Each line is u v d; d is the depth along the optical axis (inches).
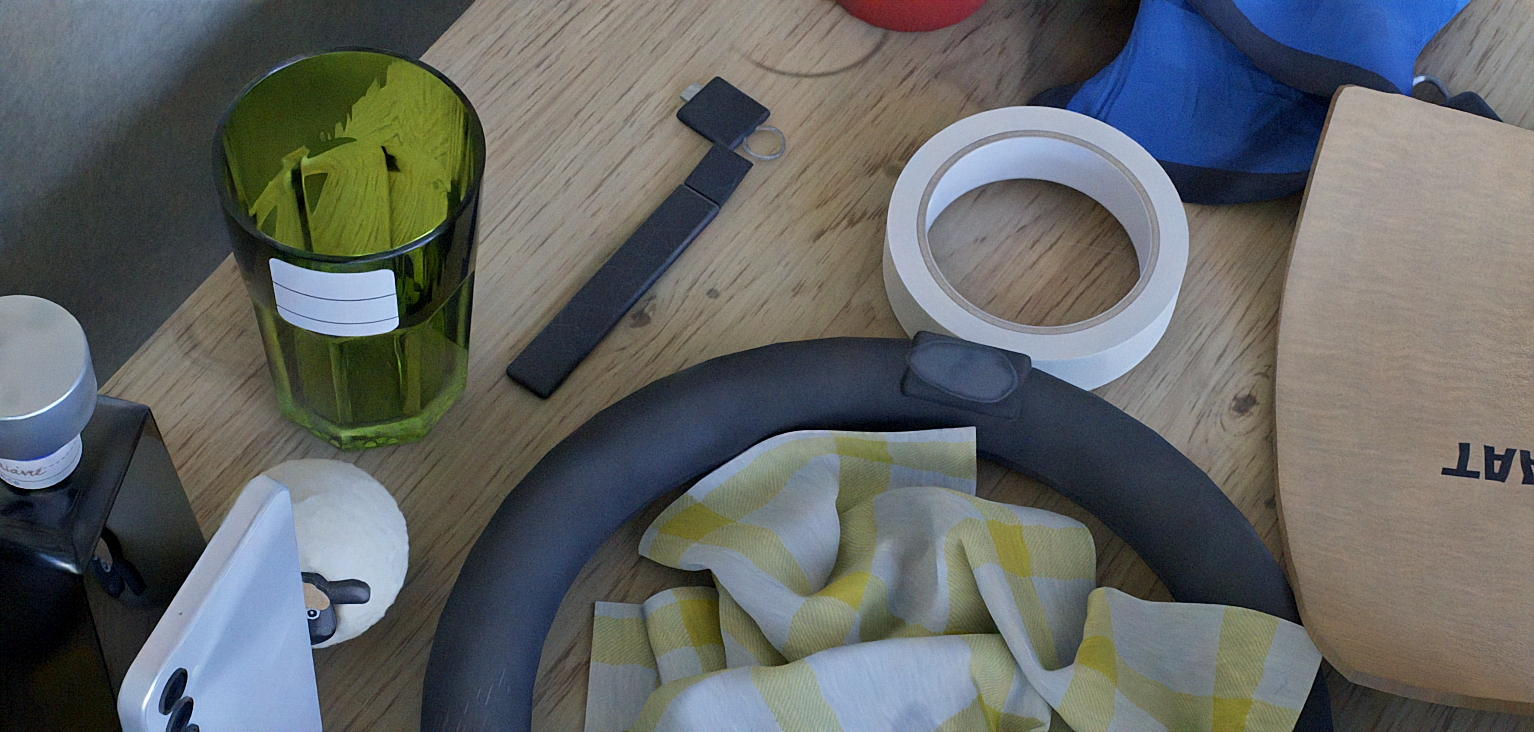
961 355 40.31
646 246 42.47
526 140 43.62
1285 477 40.72
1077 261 42.94
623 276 42.17
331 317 37.51
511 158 43.43
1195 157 43.85
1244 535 39.15
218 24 47.65
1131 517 39.58
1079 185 43.23
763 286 42.44
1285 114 44.05
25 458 33.01
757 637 38.57
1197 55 44.04
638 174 43.39
